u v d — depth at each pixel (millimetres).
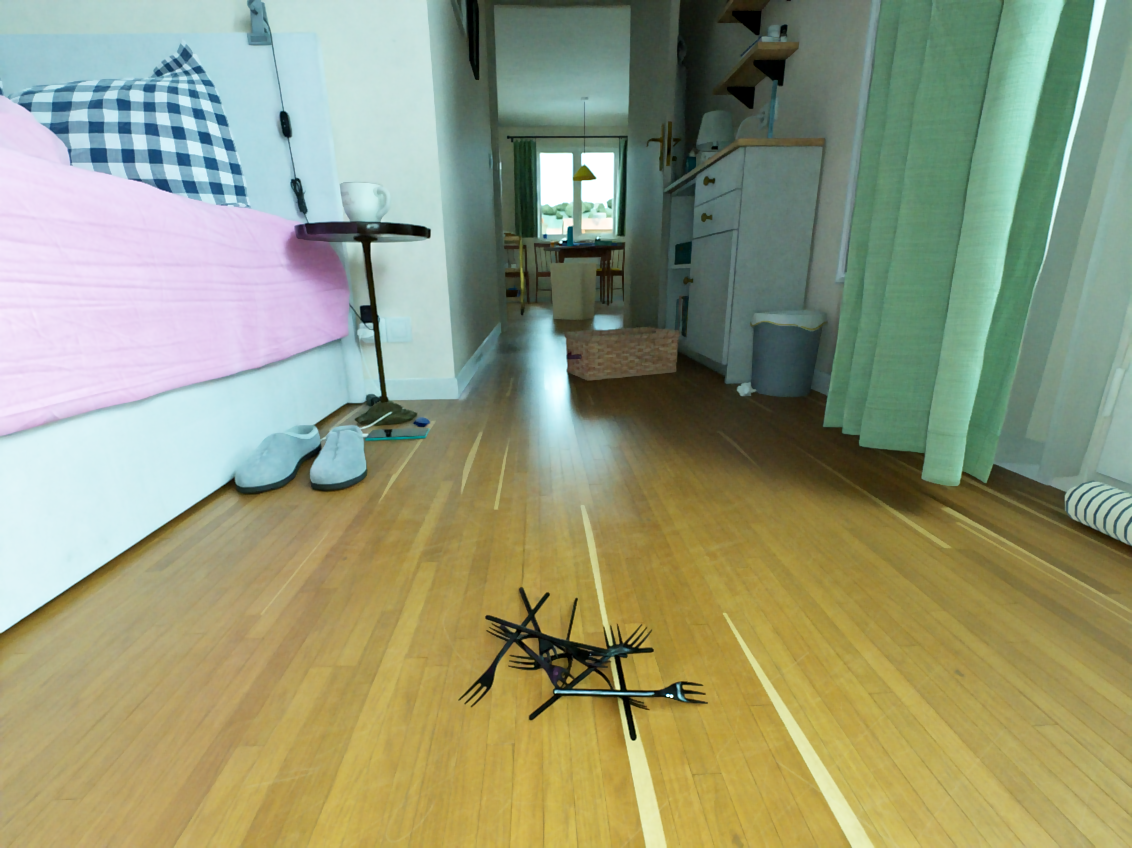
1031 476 950
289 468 991
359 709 463
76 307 639
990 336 797
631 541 750
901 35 858
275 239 1202
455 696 476
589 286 4513
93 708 468
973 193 705
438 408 1533
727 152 1672
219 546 753
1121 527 704
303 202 1411
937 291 880
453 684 491
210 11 1331
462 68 2011
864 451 1110
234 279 985
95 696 481
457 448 1171
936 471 790
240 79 1332
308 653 534
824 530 773
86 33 1334
